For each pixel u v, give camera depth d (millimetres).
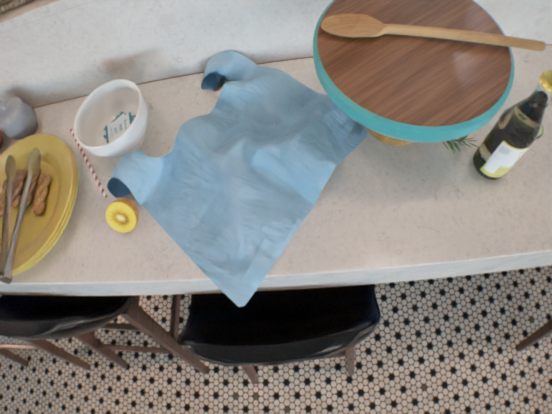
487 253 443
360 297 673
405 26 393
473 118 348
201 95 626
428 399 1149
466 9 410
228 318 693
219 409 1252
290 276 485
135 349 1126
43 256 524
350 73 395
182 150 560
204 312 715
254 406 1238
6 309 713
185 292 608
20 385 1393
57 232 526
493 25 393
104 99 589
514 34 546
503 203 464
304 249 488
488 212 463
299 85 589
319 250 484
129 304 784
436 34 386
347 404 1191
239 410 1240
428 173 500
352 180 516
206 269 496
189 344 562
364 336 533
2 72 597
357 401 1189
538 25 521
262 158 526
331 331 533
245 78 620
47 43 551
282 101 572
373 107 372
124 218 520
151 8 513
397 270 476
